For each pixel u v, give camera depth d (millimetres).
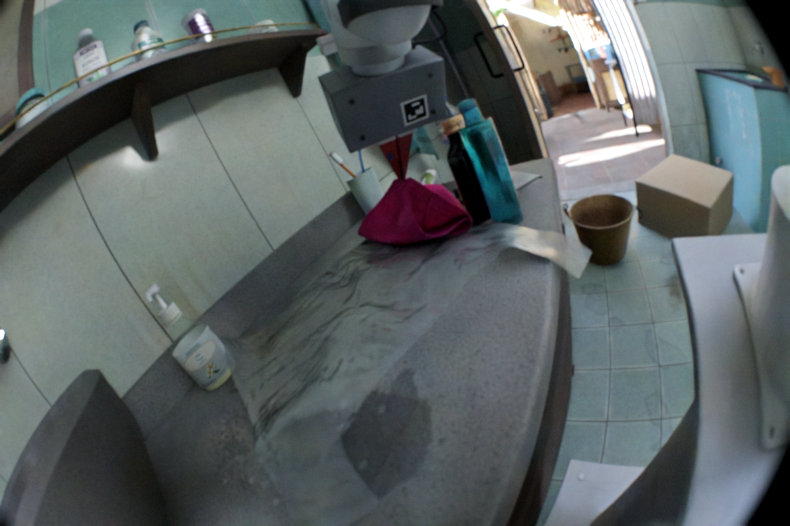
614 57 1683
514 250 280
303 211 583
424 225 391
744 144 351
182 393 347
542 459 256
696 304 88
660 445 381
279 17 543
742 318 53
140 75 239
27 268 180
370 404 206
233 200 467
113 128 291
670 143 1002
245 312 451
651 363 594
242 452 209
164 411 317
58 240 228
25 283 175
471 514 103
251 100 496
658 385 521
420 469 141
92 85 178
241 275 470
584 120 3087
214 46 309
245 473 185
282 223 543
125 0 235
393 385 212
